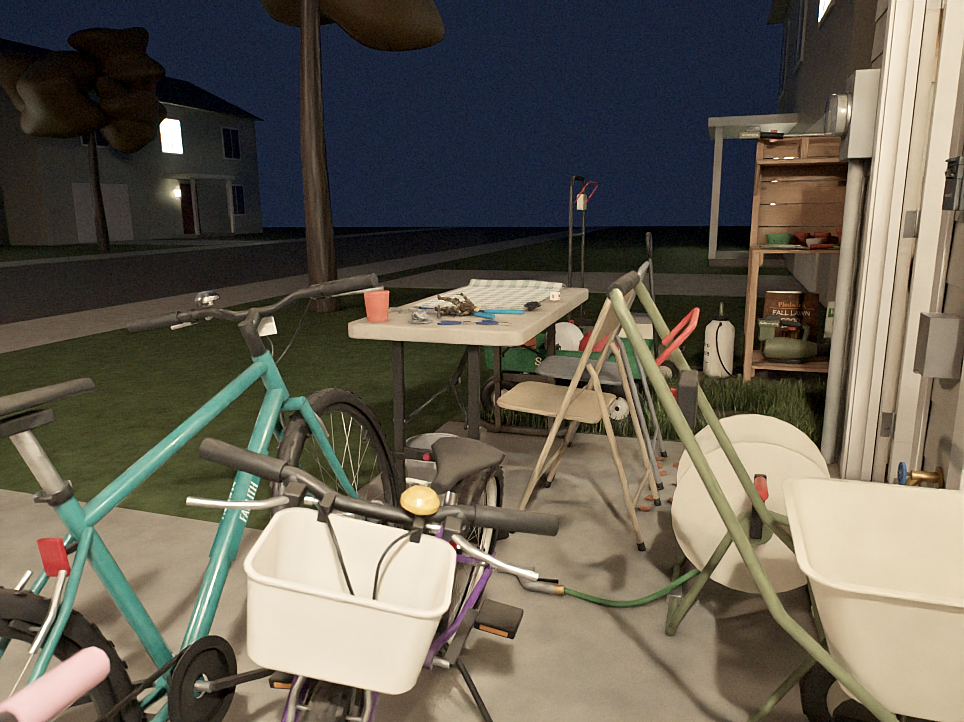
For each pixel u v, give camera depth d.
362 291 1.552
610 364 3.050
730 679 1.664
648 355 1.026
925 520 1.254
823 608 1.007
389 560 0.928
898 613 0.947
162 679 1.236
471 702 1.596
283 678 1.316
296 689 0.949
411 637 0.784
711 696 1.607
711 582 2.092
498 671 1.702
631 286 1.138
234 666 1.296
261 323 1.579
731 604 1.976
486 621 1.456
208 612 1.297
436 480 1.326
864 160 2.767
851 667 1.029
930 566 1.245
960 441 1.523
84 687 0.604
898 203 2.584
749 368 4.207
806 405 3.625
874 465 2.810
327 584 0.934
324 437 1.642
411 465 2.591
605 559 2.236
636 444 3.310
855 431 2.807
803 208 4.364
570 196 4.312
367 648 0.792
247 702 1.605
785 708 1.566
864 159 2.766
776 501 1.737
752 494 1.318
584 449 3.250
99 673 0.622
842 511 1.296
